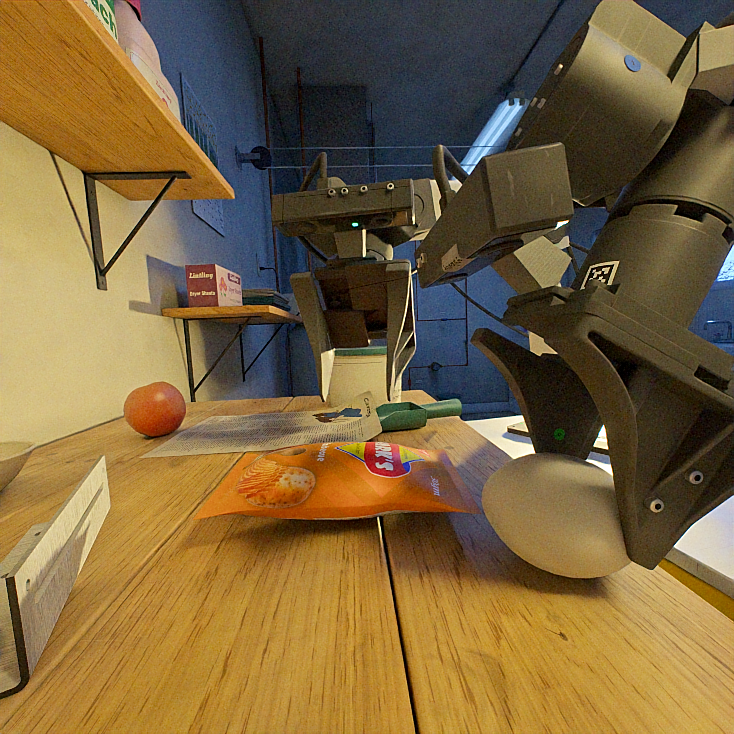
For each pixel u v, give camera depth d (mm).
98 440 498
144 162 585
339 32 1906
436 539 225
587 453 226
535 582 183
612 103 149
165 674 141
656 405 148
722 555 307
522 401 226
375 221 299
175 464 386
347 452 257
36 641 145
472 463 351
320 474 235
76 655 152
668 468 149
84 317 596
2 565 213
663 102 149
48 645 158
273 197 304
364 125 2346
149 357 783
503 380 4358
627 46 156
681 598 169
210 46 1264
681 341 149
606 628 154
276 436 477
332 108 2323
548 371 223
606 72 146
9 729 123
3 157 467
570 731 115
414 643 150
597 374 134
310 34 1911
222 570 204
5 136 471
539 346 595
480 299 4241
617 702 124
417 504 225
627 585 179
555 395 223
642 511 154
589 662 139
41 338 511
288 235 326
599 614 161
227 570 204
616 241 172
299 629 160
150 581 197
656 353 128
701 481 150
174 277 915
